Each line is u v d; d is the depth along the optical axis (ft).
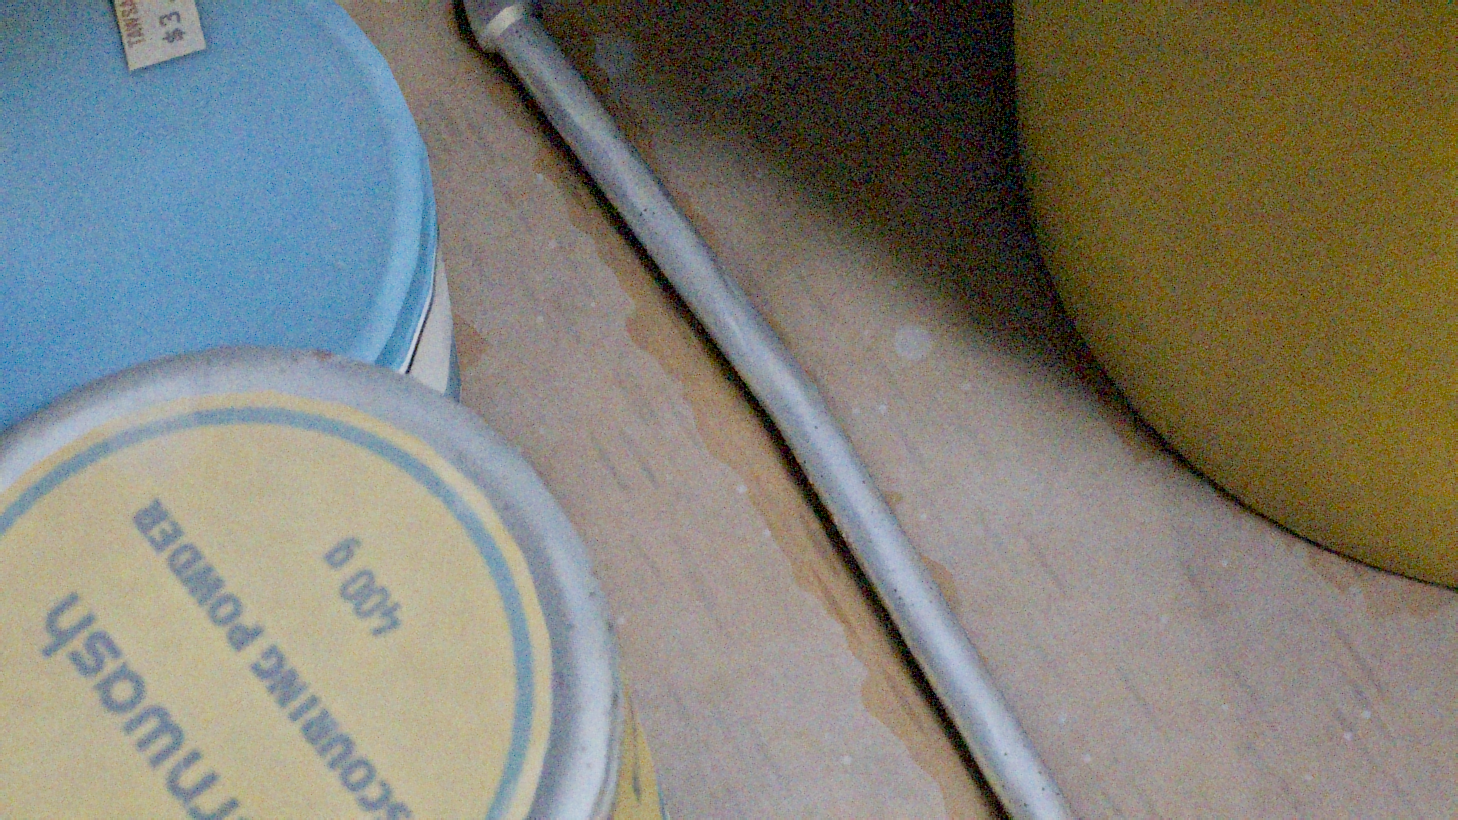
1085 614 1.328
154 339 1.155
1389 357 1.071
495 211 1.445
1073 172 1.220
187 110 1.205
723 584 1.346
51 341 1.158
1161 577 1.334
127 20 1.223
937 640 1.294
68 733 0.758
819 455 1.341
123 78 1.214
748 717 1.315
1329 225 0.998
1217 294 1.138
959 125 1.452
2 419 1.143
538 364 1.404
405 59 1.490
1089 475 1.360
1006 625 1.328
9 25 1.231
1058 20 1.121
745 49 1.481
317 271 1.165
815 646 1.329
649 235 1.401
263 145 1.194
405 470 0.788
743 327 1.371
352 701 0.758
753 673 1.324
